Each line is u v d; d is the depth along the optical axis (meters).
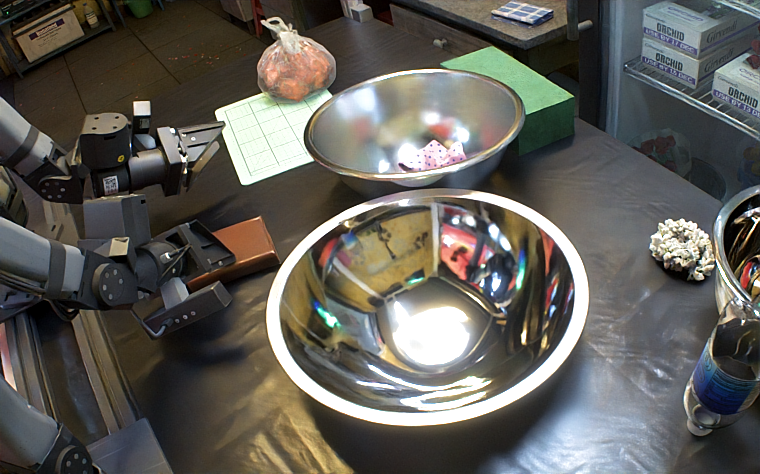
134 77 3.419
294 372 0.576
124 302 0.577
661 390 0.589
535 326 0.637
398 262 0.750
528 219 0.671
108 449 0.603
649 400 0.584
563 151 0.906
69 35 4.042
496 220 0.705
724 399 0.438
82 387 0.730
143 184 0.800
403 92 0.923
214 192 0.986
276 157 1.021
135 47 3.812
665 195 0.798
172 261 0.695
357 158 0.913
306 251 0.698
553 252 0.643
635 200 0.803
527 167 0.893
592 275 0.724
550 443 0.575
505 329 0.675
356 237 0.734
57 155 0.754
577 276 0.598
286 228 0.888
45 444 0.443
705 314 0.645
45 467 0.437
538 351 0.593
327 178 0.957
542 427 0.591
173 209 0.974
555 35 1.351
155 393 0.707
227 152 1.067
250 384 0.697
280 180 0.976
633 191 0.816
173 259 0.698
